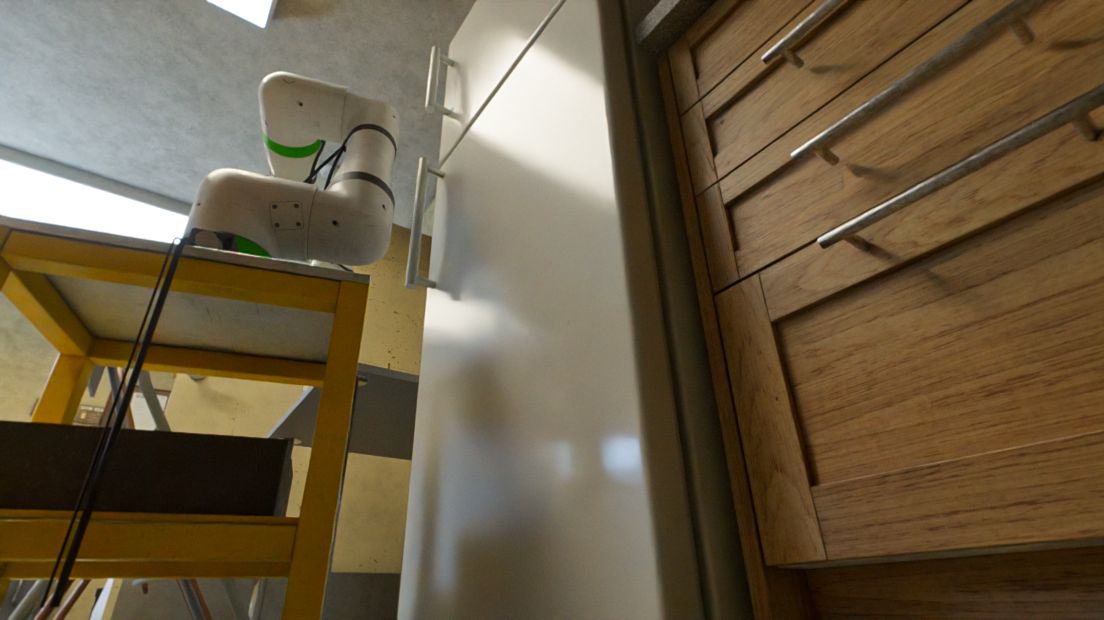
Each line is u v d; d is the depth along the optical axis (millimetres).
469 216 1081
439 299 1100
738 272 613
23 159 3044
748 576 511
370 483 2423
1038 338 388
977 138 446
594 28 850
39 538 531
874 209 456
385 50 2567
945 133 468
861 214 466
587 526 574
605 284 657
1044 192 400
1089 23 410
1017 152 420
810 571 530
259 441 693
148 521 583
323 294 743
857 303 501
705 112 726
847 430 479
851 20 584
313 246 929
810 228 551
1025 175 412
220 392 2219
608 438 583
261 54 2569
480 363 877
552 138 871
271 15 2315
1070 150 394
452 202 1186
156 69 2625
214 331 887
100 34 2462
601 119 763
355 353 721
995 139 435
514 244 886
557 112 880
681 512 524
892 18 545
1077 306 375
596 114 777
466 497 802
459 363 943
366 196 973
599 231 696
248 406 2259
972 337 420
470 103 1259
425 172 1242
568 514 604
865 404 472
